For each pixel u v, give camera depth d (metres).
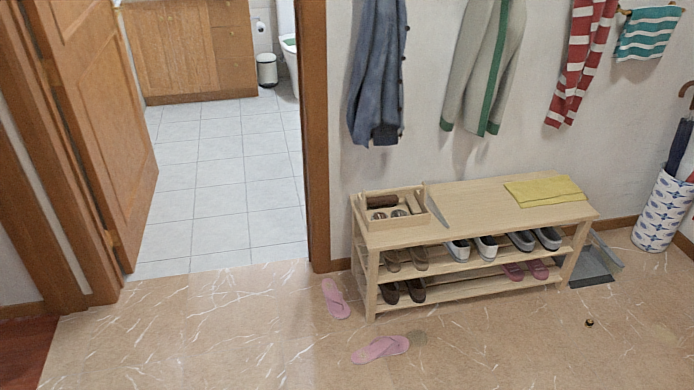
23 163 1.663
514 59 1.661
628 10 1.720
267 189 2.834
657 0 1.786
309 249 2.292
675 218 2.235
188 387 1.797
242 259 2.358
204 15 3.378
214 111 3.664
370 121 1.631
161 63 3.517
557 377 1.825
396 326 2.028
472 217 1.896
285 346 1.948
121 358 1.898
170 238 2.483
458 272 2.180
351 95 1.656
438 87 1.823
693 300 2.128
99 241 1.994
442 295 2.069
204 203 2.725
